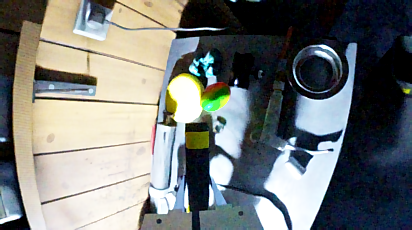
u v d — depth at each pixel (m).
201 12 0.693
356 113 0.907
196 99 0.460
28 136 0.147
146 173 0.629
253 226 0.143
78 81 0.346
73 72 0.329
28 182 0.148
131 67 0.478
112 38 0.396
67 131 0.341
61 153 0.332
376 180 0.812
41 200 0.285
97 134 0.420
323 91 0.305
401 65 0.699
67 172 0.349
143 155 0.594
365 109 0.874
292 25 0.552
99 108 0.413
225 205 0.188
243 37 0.417
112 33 0.391
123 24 0.411
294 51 0.307
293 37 0.351
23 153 0.142
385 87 0.713
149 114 0.584
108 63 0.409
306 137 0.340
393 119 0.768
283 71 0.347
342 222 0.907
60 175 0.332
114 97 0.451
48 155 0.302
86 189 0.403
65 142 0.339
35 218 0.153
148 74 0.543
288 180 0.358
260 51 0.394
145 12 0.462
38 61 0.251
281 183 0.366
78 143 0.371
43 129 0.286
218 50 0.456
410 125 0.703
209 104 0.376
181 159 0.524
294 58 0.308
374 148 0.835
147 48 0.509
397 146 0.748
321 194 0.316
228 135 0.440
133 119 0.527
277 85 0.350
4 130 0.150
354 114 0.914
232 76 0.399
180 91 0.491
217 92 0.380
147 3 0.457
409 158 0.698
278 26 0.556
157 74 0.578
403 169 0.716
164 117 0.564
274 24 0.545
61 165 0.333
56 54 0.282
